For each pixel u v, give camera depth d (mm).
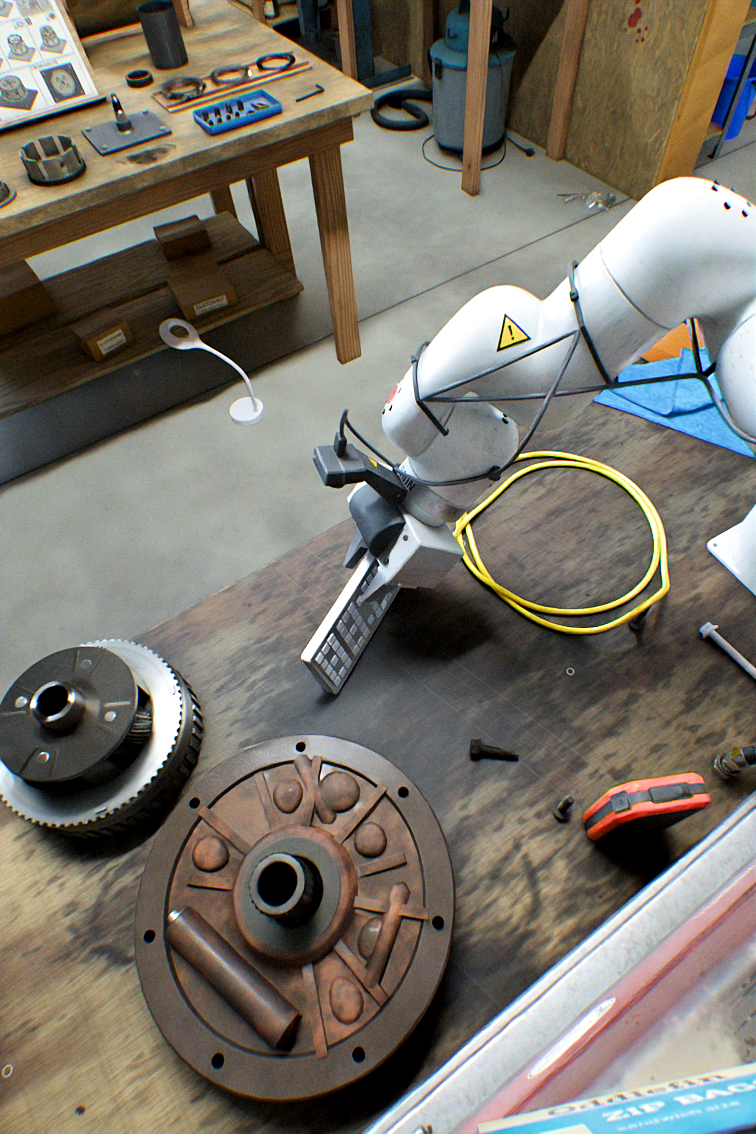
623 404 858
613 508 766
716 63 2370
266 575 736
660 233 375
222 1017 457
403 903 487
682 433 827
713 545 730
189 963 477
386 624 694
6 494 2049
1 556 1913
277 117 1521
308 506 1964
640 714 626
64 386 1994
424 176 3033
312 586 725
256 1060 440
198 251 2374
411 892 495
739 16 2272
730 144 3066
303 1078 433
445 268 2616
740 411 394
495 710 635
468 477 545
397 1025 447
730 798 580
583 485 787
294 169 3128
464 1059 428
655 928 411
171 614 1776
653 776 594
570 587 709
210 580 1832
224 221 2484
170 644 693
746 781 587
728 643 663
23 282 2108
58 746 530
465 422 522
